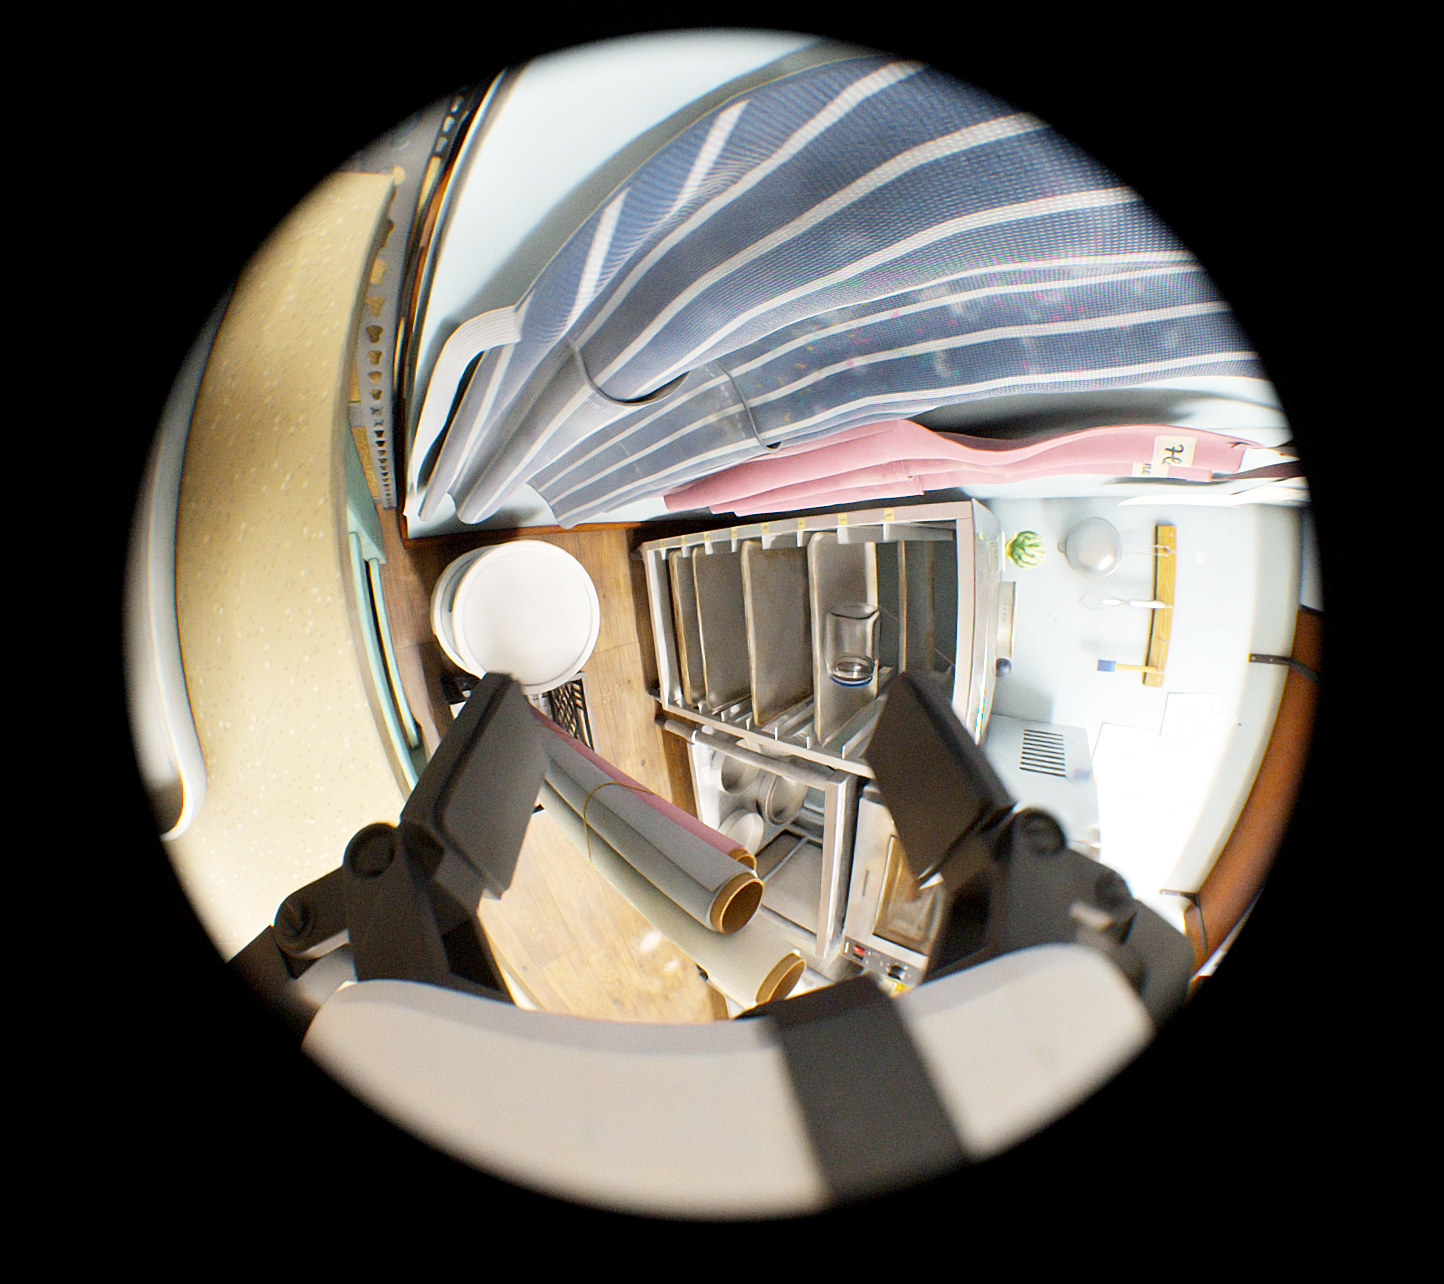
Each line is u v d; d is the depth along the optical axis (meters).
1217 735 0.506
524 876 0.932
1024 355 0.106
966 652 0.527
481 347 0.106
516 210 0.069
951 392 0.140
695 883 0.293
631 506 0.798
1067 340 0.090
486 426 0.152
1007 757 0.772
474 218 0.065
